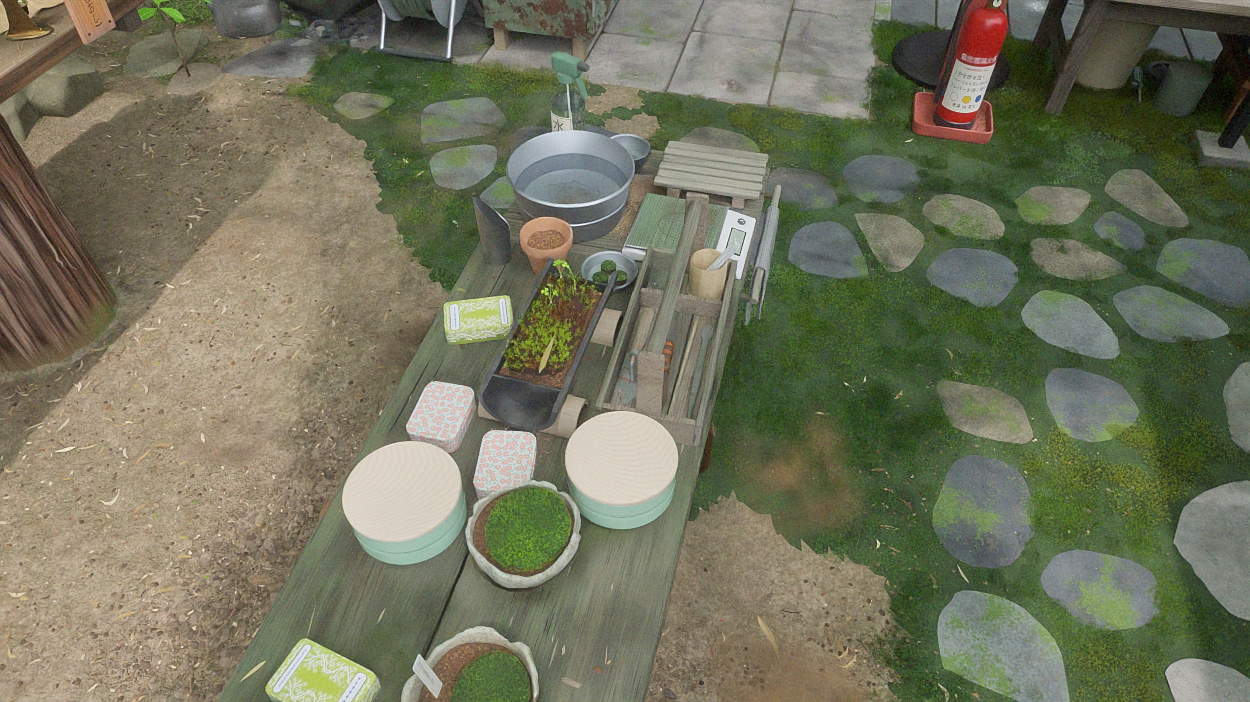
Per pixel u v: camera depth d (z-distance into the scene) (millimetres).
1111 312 2100
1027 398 1911
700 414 1177
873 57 2948
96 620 1542
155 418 1857
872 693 1464
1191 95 2639
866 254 2241
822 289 2142
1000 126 2654
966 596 1584
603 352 1322
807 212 2359
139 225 2301
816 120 2665
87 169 2472
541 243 1410
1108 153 2552
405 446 1109
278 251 2233
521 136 2599
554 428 1205
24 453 1792
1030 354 2003
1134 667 1491
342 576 1062
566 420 1198
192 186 2420
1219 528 1686
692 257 1344
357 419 1871
